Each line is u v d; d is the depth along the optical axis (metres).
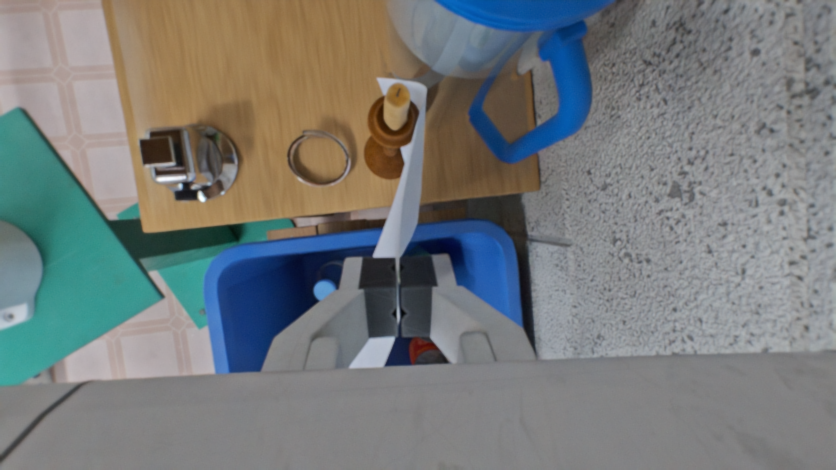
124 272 0.522
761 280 0.181
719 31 0.188
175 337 1.223
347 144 0.385
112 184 1.174
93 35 1.140
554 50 0.175
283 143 0.380
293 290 0.665
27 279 0.498
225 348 0.420
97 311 0.523
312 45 0.375
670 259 0.234
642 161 0.249
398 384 0.051
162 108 0.368
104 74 1.150
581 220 0.333
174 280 1.196
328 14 0.374
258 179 0.380
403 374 0.053
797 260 0.167
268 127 0.377
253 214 0.382
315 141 0.382
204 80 0.369
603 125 0.286
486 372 0.053
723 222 0.196
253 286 0.506
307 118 0.380
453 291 0.083
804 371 0.052
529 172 0.402
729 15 0.182
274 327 0.562
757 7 0.170
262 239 1.209
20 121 0.498
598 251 0.312
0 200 0.503
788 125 0.163
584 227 0.330
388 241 0.135
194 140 0.331
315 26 0.374
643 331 0.267
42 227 0.509
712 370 0.052
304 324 0.073
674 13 0.213
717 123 0.194
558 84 0.184
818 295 0.163
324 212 0.388
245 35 0.369
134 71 0.364
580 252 0.341
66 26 1.133
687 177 0.215
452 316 0.080
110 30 0.360
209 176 0.352
